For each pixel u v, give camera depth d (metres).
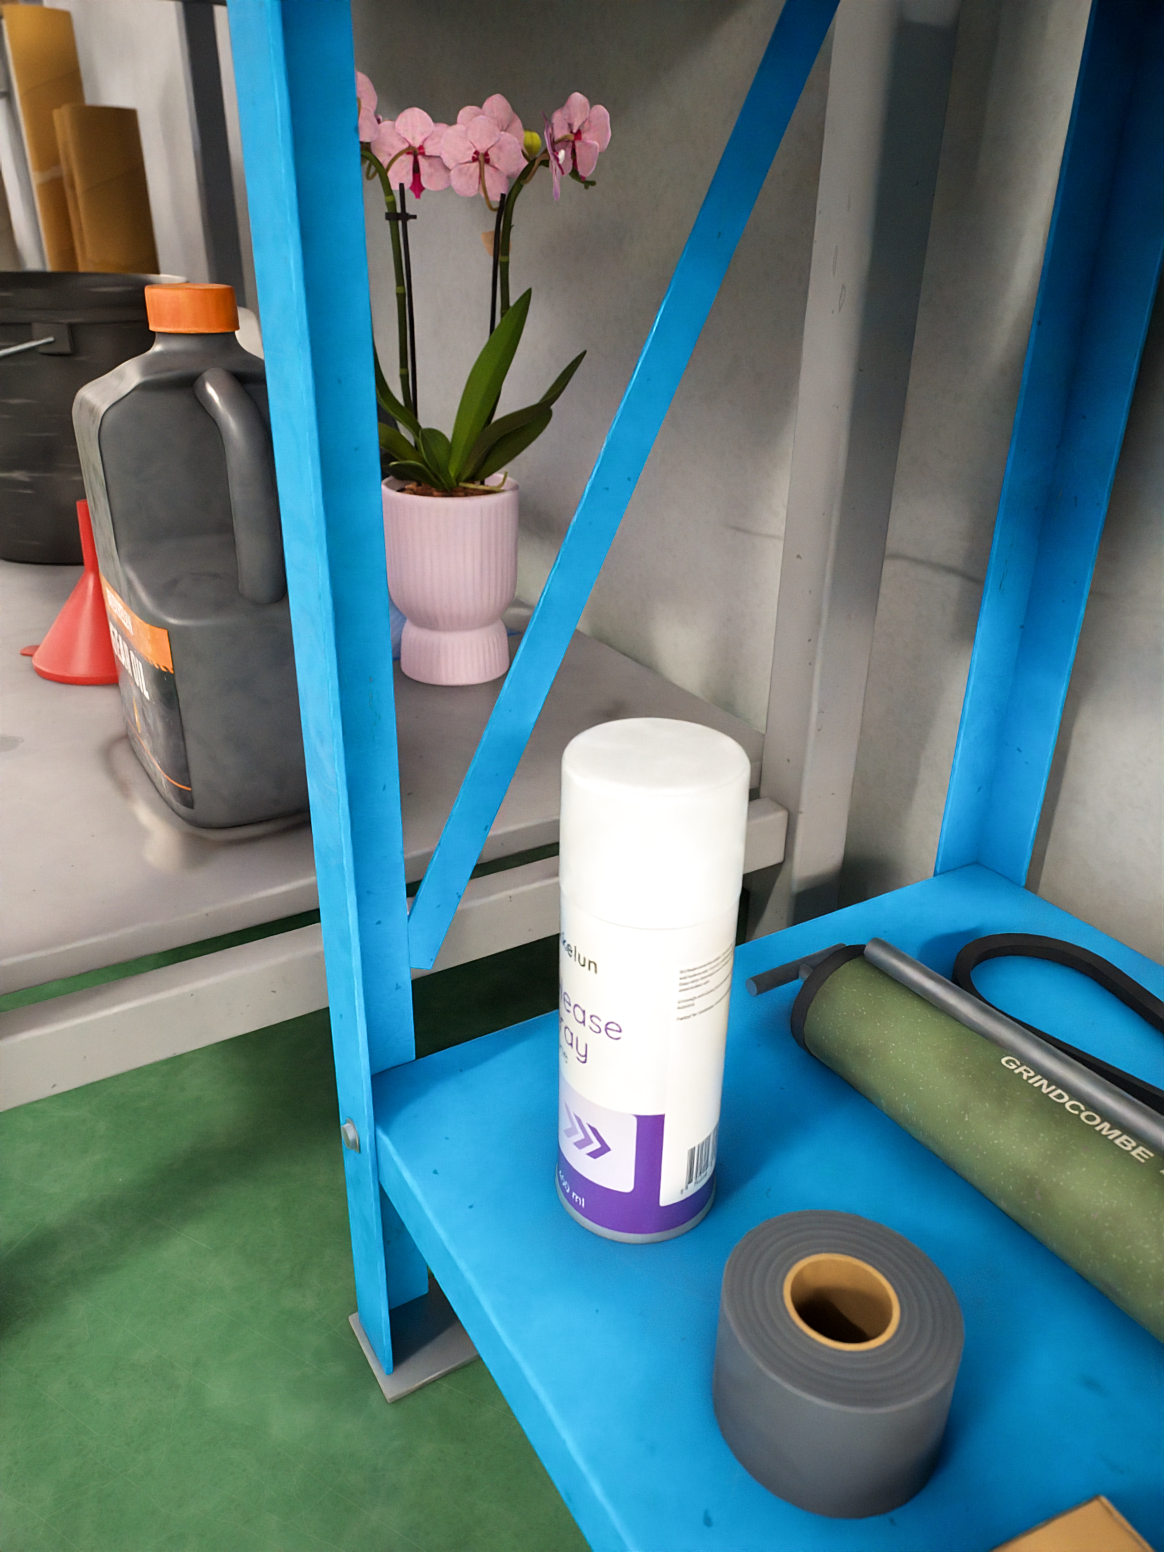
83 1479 0.528
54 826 0.679
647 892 0.380
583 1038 0.418
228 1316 0.605
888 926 0.652
